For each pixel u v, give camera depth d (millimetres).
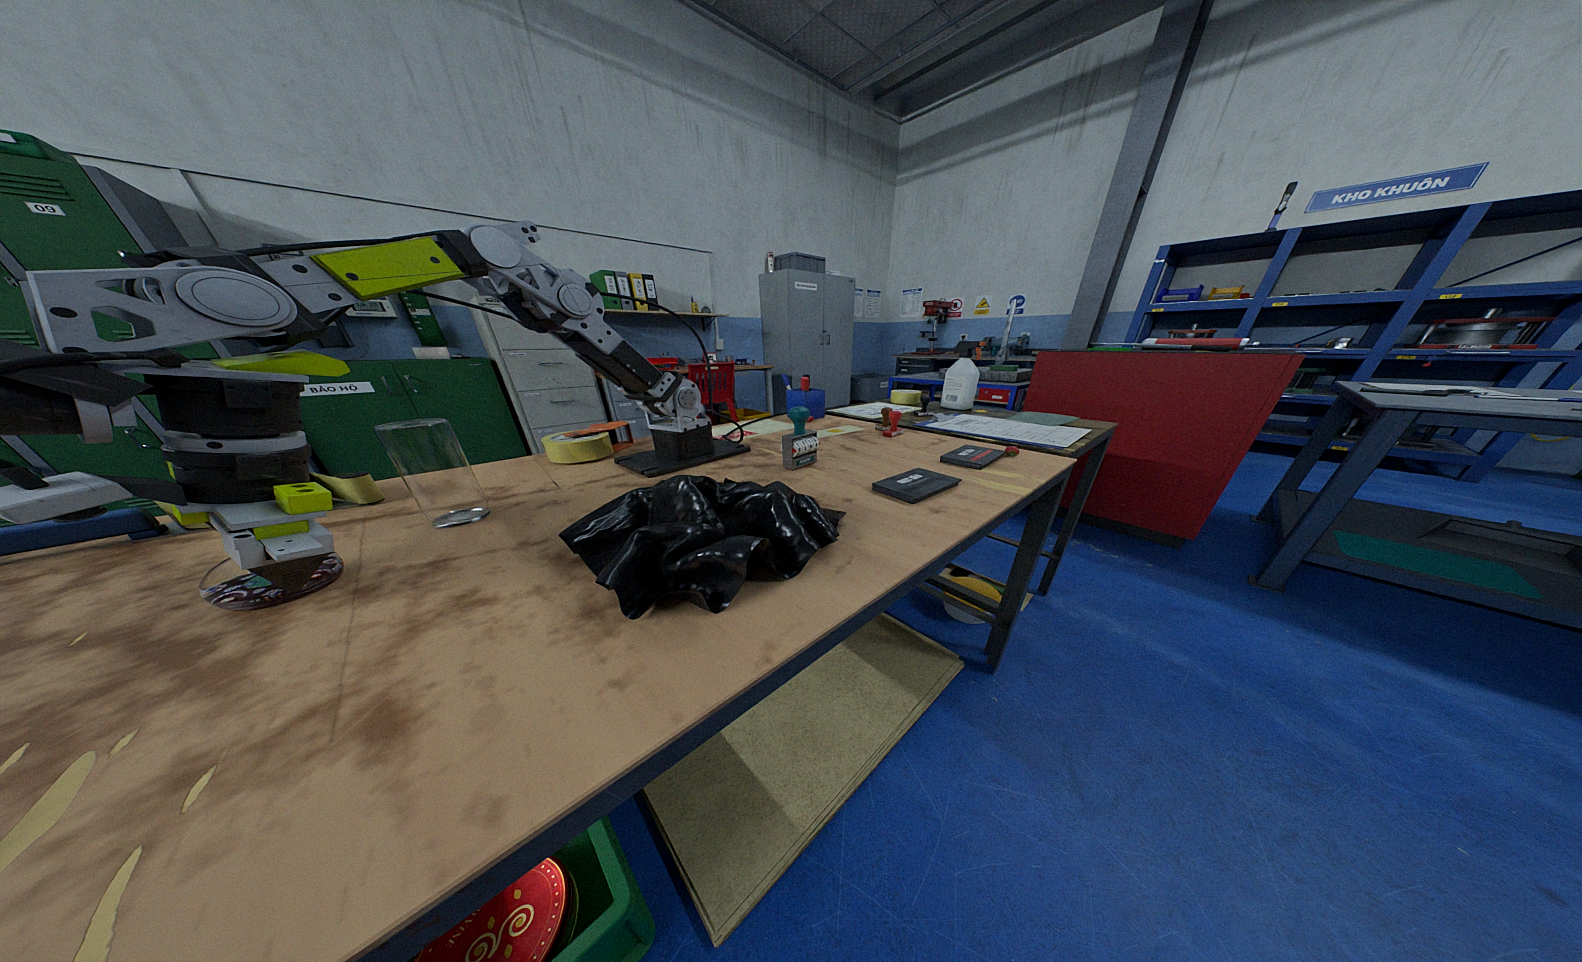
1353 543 1178
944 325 4551
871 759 727
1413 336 2416
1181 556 1430
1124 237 3194
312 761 193
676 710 219
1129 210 2925
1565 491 1993
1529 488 2036
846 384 4398
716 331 3574
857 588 325
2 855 159
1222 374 1226
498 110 2217
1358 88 2276
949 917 541
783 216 3626
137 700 227
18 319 1356
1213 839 623
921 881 578
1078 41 3018
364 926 138
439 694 230
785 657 255
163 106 1603
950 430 875
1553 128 1949
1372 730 793
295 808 174
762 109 3166
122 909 143
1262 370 1163
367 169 1992
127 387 219
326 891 147
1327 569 1343
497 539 411
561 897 523
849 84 3407
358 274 287
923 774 720
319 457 1971
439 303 2334
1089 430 856
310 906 143
